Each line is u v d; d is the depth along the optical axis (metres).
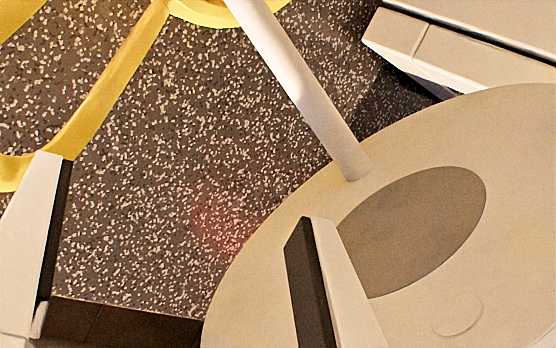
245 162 0.494
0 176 0.240
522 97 0.306
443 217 0.266
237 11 0.299
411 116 0.356
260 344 0.266
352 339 0.109
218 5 0.342
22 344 0.082
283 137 0.510
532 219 0.235
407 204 0.289
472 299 0.219
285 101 0.498
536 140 0.272
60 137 0.257
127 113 0.416
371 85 0.552
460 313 0.218
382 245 0.274
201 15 0.338
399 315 0.234
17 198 0.103
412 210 0.283
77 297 0.441
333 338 0.110
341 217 0.312
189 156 0.459
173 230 0.474
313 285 0.118
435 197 0.281
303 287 0.121
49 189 0.108
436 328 0.218
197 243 0.493
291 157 0.523
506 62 0.427
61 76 0.378
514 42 0.428
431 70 0.465
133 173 0.435
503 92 0.320
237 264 0.331
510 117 0.298
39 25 0.359
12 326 0.085
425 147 0.320
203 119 0.455
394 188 0.306
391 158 0.331
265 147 0.502
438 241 0.255
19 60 0.358
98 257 0.440
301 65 0.311
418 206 0.283
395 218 0.285
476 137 0.301
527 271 0.215
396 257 0.262
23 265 0.094
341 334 0.109
